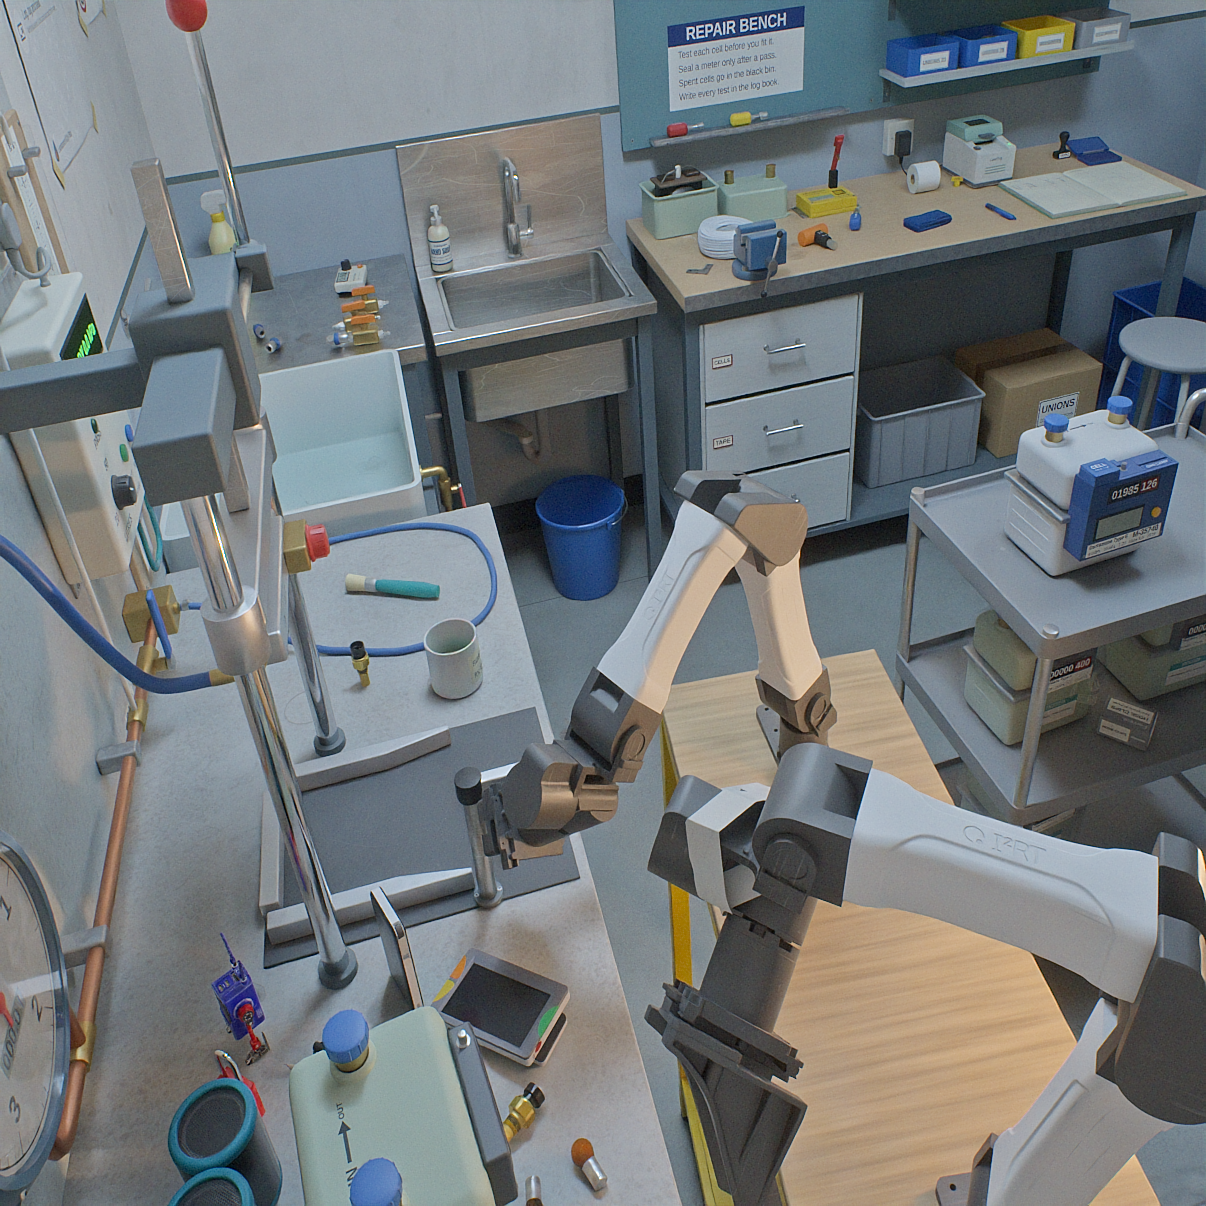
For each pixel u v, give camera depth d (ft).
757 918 2.381
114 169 7.585
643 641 3.466
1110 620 5.554
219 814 4.679
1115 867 2.082
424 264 10.153
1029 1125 2.509
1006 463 11.216
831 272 9.141
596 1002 3.821
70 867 3.975
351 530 6.613
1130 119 11.443
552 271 10.133
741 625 10.324
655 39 9.682
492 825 3.681
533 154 9.924
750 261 8.766
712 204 9.937
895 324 11.914
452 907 4.176
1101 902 2.022
